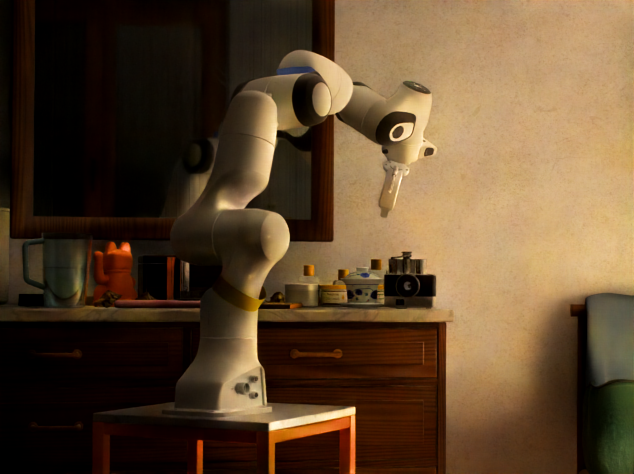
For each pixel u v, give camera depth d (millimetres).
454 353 3887
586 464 3568
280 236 2845
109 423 2816
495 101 3916
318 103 2995
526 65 3931
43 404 3229
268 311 3294
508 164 3919
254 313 2898
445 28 3899
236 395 2831
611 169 3963
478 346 3897
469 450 3888
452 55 3900
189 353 3285
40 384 3233
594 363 3755
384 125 3342
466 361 3891
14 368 3224
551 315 3930
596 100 3960
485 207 3907
